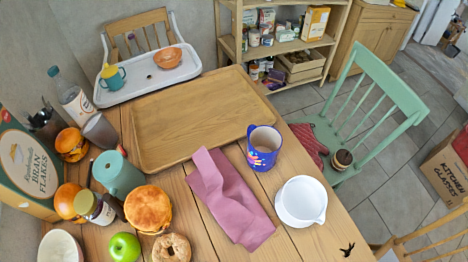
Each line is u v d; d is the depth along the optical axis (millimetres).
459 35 2911
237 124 599
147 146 551
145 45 1241
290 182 466
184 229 422
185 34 1317
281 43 1356
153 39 1235
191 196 472
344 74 809
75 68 1009
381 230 1026
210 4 1212
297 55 1749
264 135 509
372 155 728
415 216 1047
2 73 378
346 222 422
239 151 550
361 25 1312
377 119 1607
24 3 480
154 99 660
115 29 859
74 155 496
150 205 366
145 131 584
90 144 559
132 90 683
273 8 1422
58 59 801
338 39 1403
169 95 676
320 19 1249
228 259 383
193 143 558
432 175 1160
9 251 250
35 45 588
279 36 1334
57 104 736
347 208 1142
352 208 1139
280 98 1740
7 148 265
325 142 922
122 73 753
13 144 289
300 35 1455
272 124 586
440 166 1074
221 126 595
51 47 733
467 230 331
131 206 354
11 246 264
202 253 390
